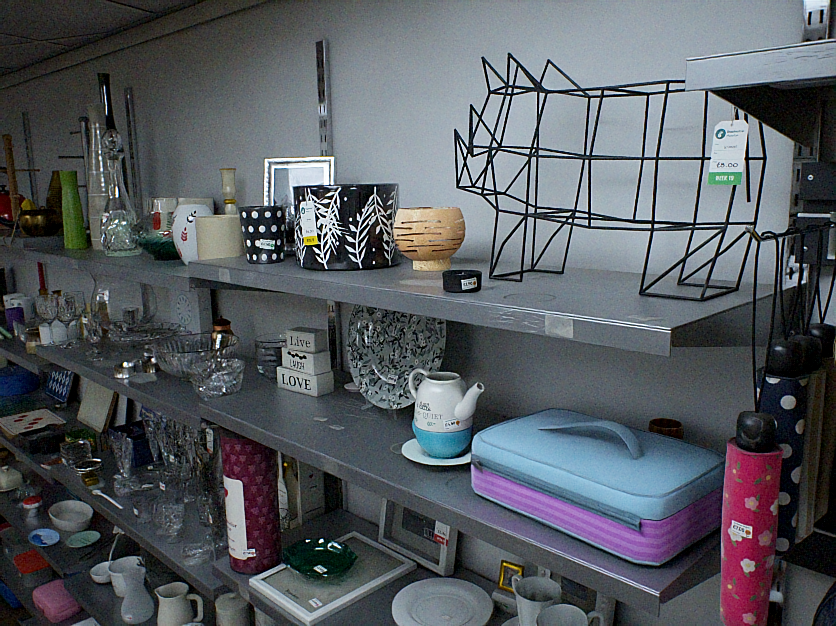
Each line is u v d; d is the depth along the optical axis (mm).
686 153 1052
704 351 1075
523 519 943
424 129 1413
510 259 1309
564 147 1195
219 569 1513
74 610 2608
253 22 1766
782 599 1031
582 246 1198
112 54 2343
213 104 1950
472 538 1481
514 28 1232
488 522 938
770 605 1045
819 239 855
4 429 2649
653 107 1077
